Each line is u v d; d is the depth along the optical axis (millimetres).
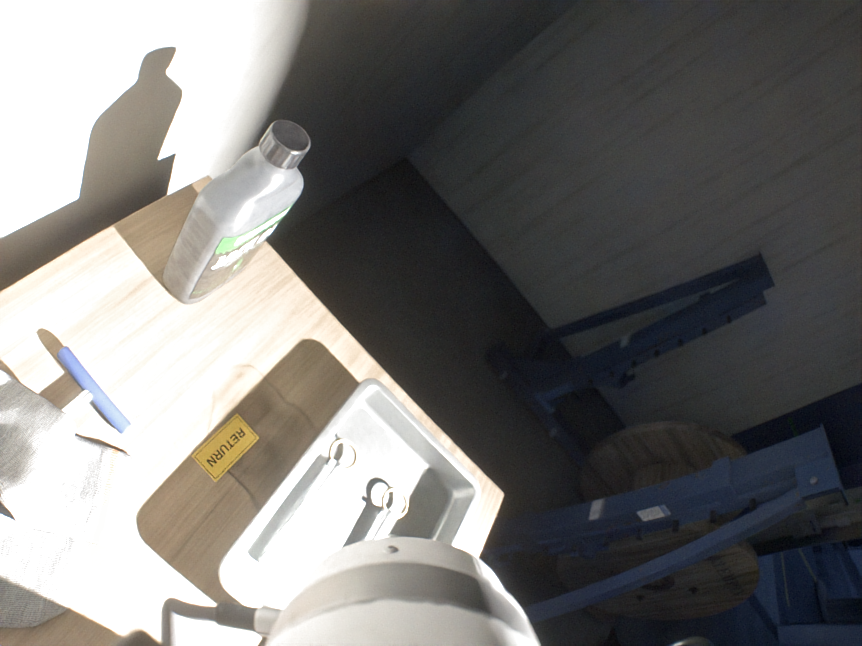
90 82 316
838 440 2463
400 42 851
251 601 344
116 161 456
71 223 470
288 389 513
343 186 1874
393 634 75
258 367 499
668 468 1889
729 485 956
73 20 253
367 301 1885
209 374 455
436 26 905
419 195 2465
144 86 387
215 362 466
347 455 522
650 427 1870
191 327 462
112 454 345
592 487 2200
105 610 287
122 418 361
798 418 2532
